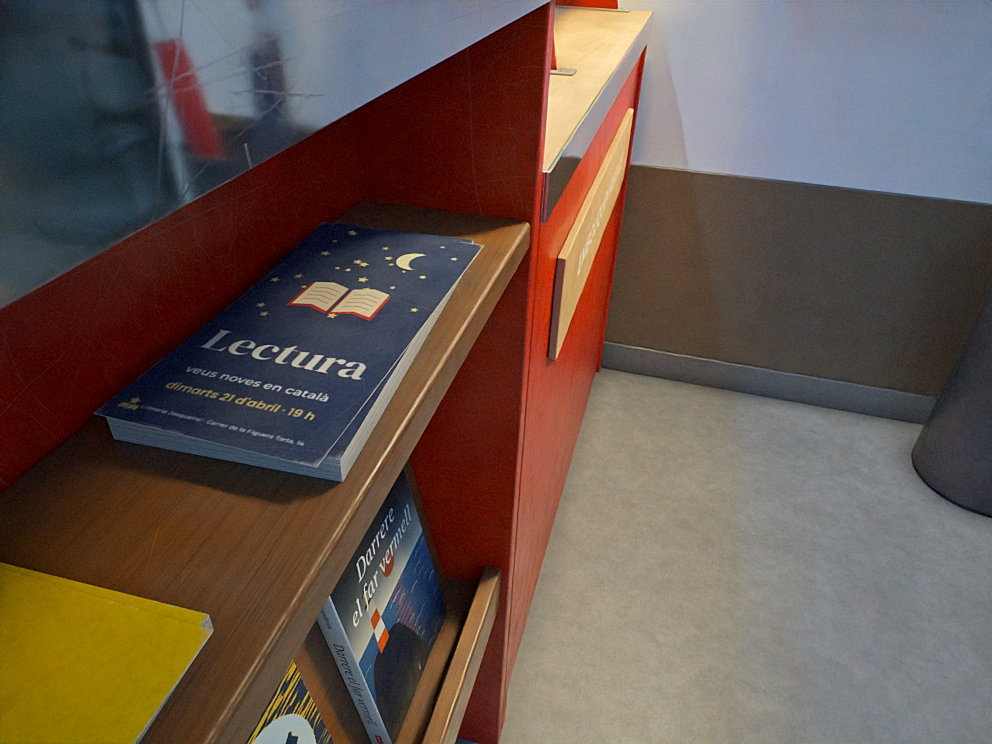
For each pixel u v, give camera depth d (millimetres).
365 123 484
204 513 253
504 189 482
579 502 1268
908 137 1220
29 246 98
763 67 1223
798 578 1139
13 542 239
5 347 252
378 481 276
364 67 187
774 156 1297
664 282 1480
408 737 590
